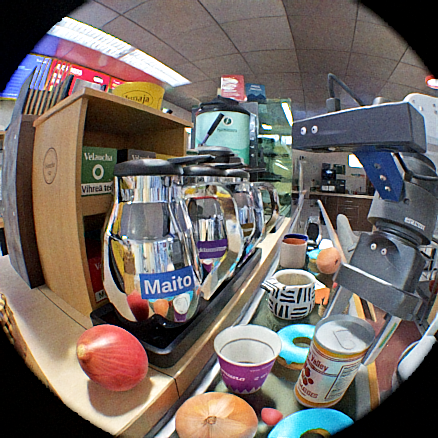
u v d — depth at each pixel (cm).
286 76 251.6
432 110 13.2
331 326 21.0
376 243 19.0
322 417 13.1
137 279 20.5
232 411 13.1
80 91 20.8
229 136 90.8
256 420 13.4
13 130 27.5
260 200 33.7
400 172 16.7
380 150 11.9
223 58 214.9
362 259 20.1
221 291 35.3
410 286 14.5
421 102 13.9
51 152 25.4
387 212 17.2
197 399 14.9
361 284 18.8
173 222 22.7
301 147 18.3
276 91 311.0
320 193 470.9
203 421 11.5
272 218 49.4
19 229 28.0
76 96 21.2
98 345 13.6
